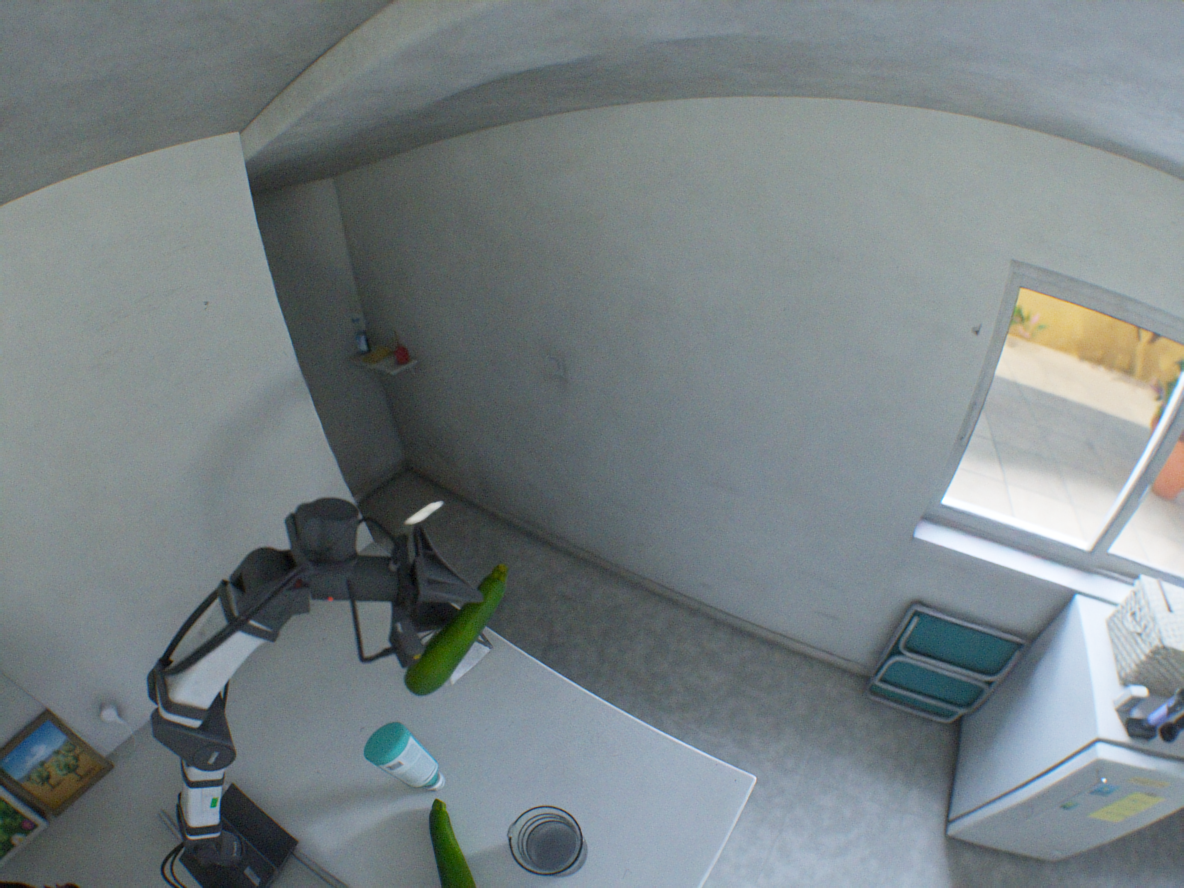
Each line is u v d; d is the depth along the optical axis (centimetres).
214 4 17.3
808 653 172.8
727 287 121.6
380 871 45.4
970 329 86.5
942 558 117.5
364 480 283.5
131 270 47.9
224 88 34.3
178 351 59.5
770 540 157.3
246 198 61.6
